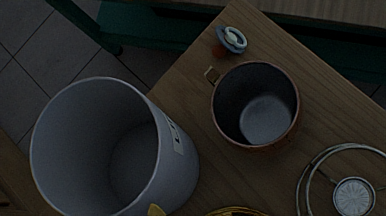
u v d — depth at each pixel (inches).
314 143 21.66
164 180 17.58
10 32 56.09
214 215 21.76
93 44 52.88
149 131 23.53
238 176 22.18
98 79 17.68
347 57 39.91
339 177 21.08
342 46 40.21
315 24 31.33
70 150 20.25
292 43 22.90
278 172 21.78
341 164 21.18
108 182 23.17
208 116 23.14
